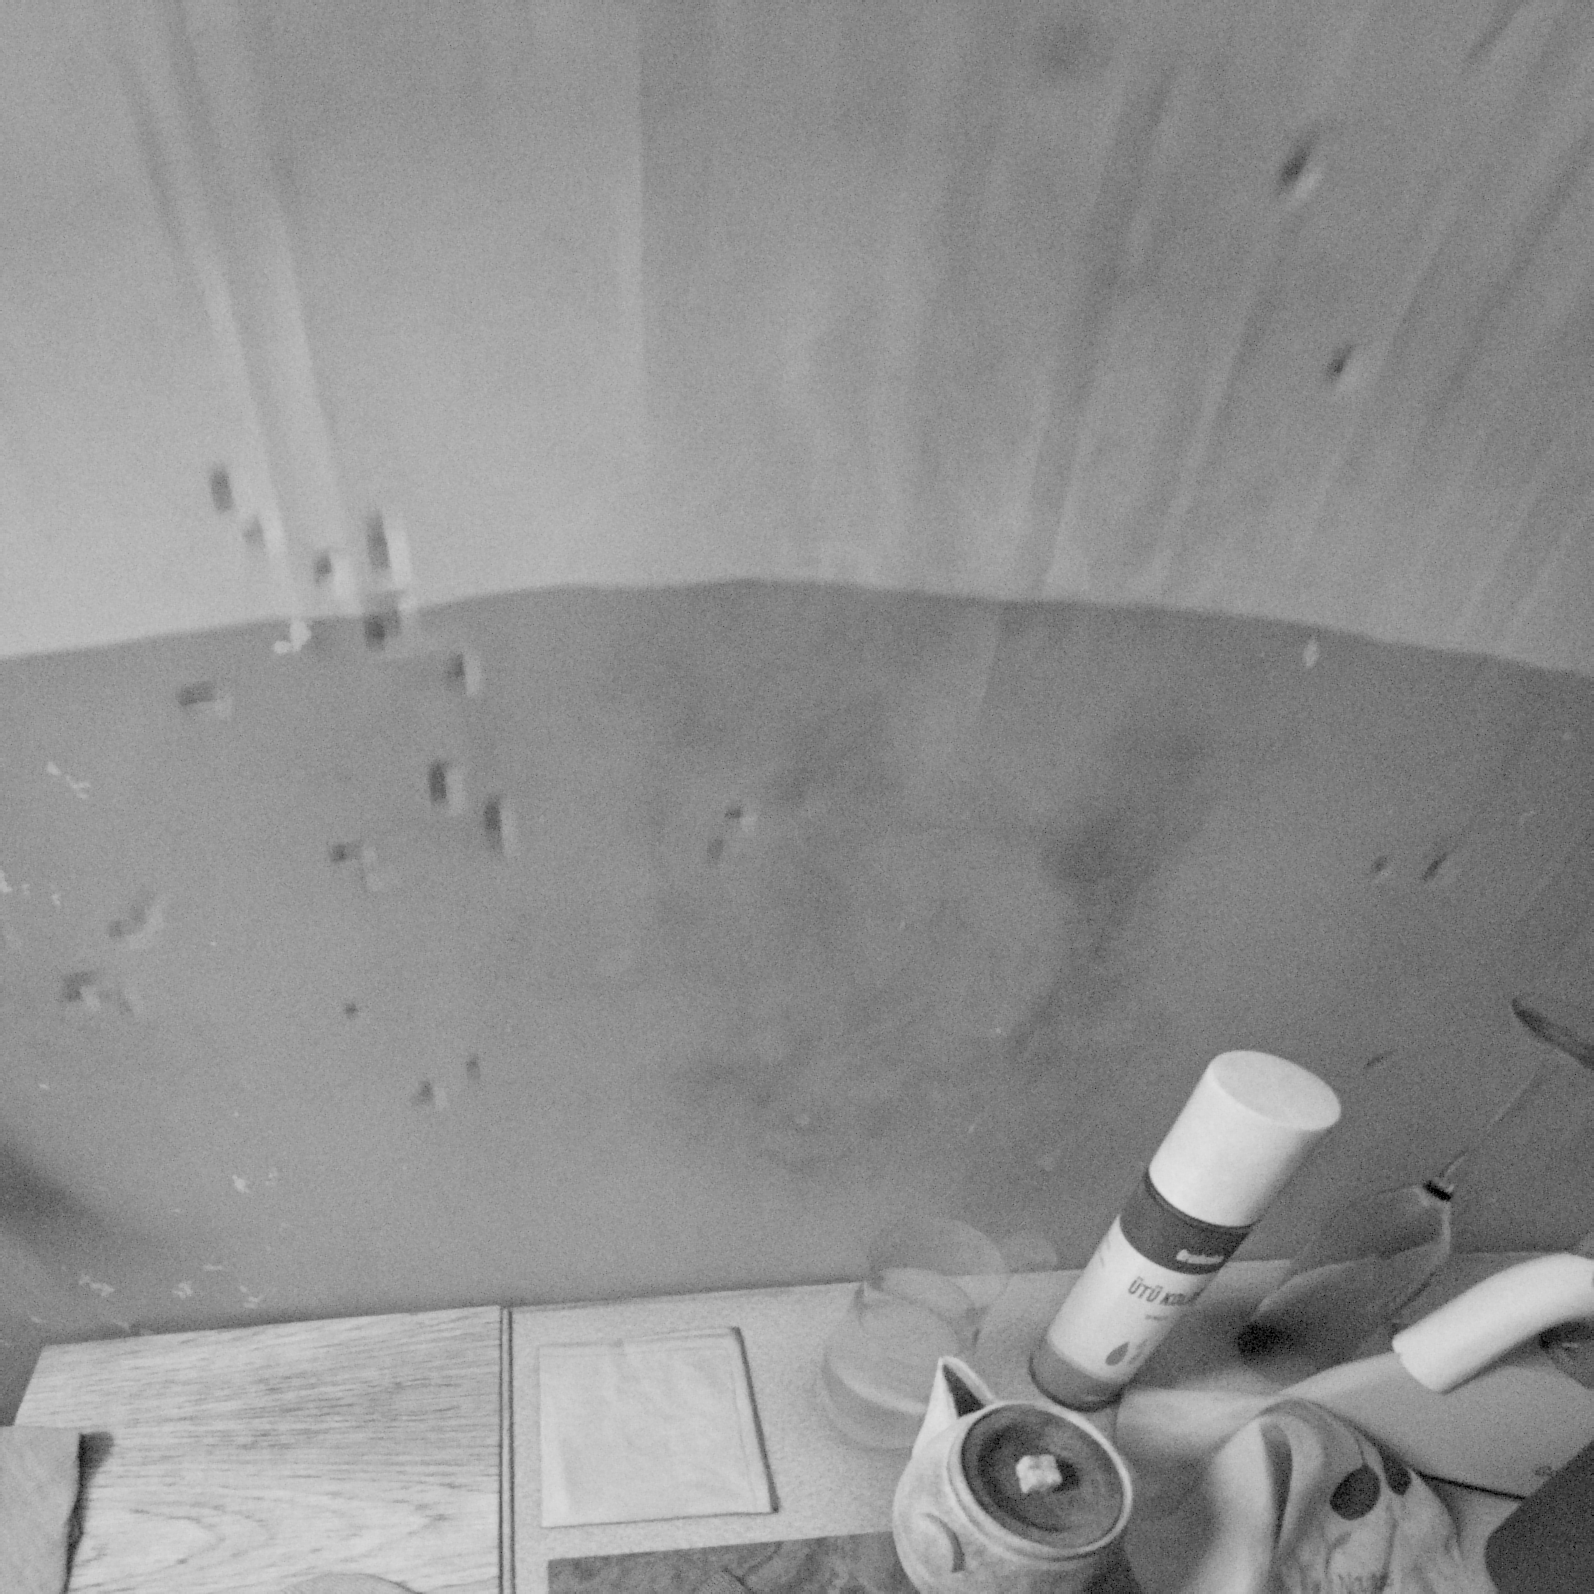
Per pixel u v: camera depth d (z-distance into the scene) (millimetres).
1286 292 159
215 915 292
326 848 277
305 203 145
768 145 142
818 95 136
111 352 162
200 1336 480
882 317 168
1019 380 178
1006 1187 440
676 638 232
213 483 189
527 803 270
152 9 124
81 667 221
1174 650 234
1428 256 154
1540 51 136
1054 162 144
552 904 301
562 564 214
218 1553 400
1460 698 238
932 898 306
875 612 227
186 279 153
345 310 162
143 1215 413
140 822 262
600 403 183
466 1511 409
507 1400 444
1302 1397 394
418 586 216
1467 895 300
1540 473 184
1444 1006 347
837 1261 483
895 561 216
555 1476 415
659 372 178
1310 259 154
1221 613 224
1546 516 192
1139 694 246
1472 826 276
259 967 311
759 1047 360
